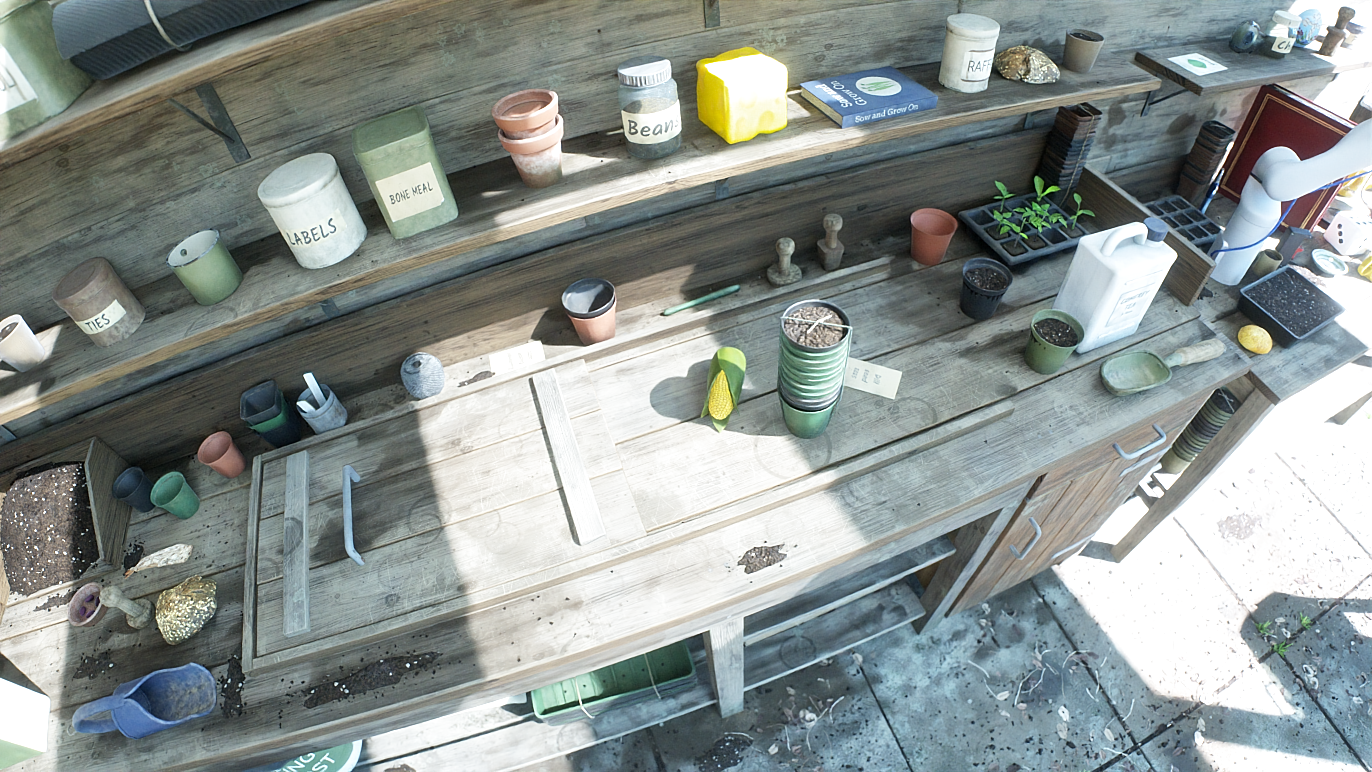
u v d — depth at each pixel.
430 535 0.940
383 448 1.055
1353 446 1.811
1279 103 1.259
